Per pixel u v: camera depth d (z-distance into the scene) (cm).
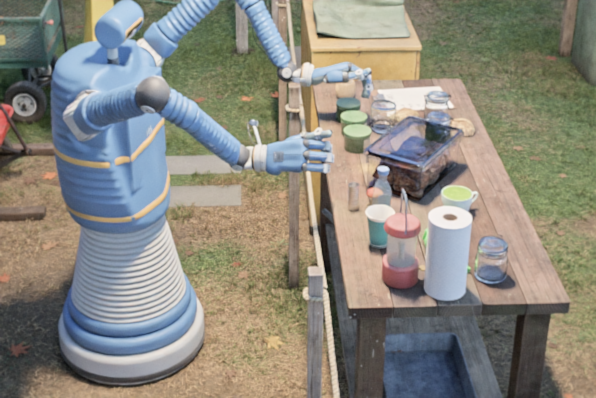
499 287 302.1
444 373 366.3
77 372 402.8
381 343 303.5
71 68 357.3
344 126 390.0
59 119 361.7
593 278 466.2
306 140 332.0
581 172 558.8
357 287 301.5
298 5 806.8
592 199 530.7
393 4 483.3
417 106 416.5
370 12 479.4
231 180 546.1
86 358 395.5
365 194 351.7
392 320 394.7
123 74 364.1
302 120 411.0
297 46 681.5
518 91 655.3
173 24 389.6
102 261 387.0
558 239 497.0
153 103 309.2
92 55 369.8
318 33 467.8
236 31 706.3
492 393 357.0
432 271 293.9
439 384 360.9
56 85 359.0
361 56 457.6
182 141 589.3
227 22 770.9
